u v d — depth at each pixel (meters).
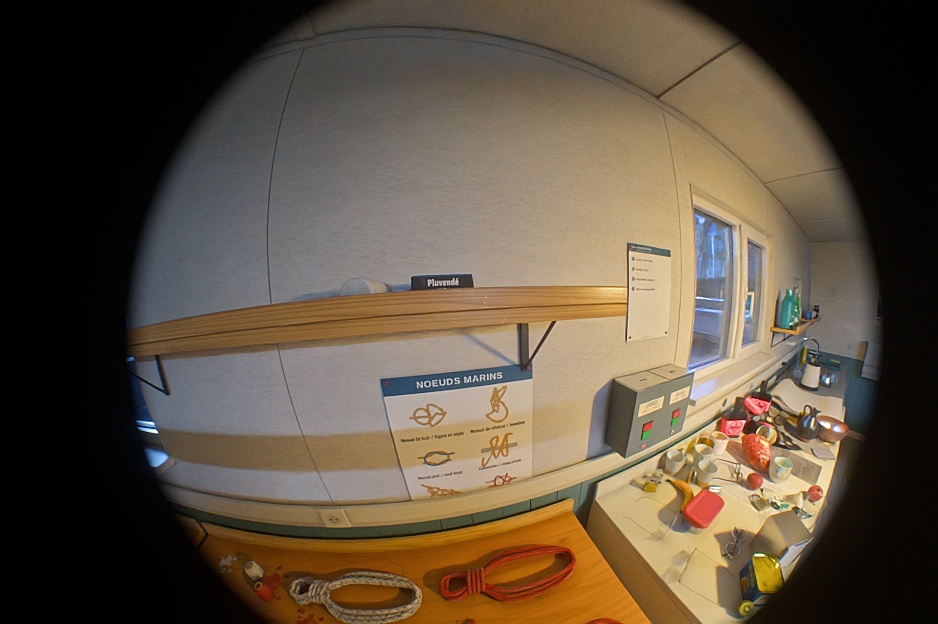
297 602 0.246
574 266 0.541
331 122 0.324
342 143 0.344
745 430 0.830
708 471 0.635
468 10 0.274
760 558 0.244
